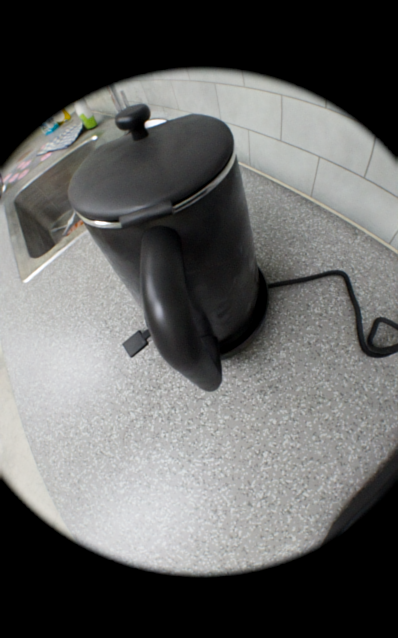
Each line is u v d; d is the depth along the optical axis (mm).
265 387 268
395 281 283
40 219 758
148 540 223
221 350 279
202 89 359
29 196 694
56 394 323
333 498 206
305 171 336
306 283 310
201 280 166
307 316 291
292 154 332
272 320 299
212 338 240
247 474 235
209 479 240
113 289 380
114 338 340
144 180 114
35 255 517
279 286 311
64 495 260
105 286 386
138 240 129
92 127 725
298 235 345
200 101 390
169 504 237
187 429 267
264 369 276
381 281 287
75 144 710
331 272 301
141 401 293
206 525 221
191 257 145
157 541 221
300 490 217
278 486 223
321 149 286
